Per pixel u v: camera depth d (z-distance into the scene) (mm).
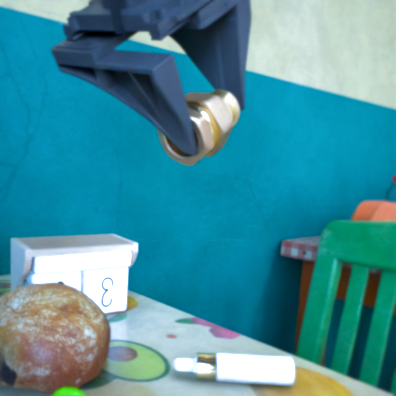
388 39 1200
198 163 817
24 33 582
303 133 1014
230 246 909
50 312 296
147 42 707
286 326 1087
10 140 591
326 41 1018
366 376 719
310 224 1088
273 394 303
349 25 1069
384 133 1265
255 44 868
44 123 618
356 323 745
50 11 600
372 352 717
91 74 319
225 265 907
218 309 914
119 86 319
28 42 587
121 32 282
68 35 315
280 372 307
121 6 284
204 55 343
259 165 930
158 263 790
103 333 314
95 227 696
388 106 1256
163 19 266
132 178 727
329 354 1249
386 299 711
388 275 713
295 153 1005
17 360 283
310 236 1096
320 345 786
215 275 892
